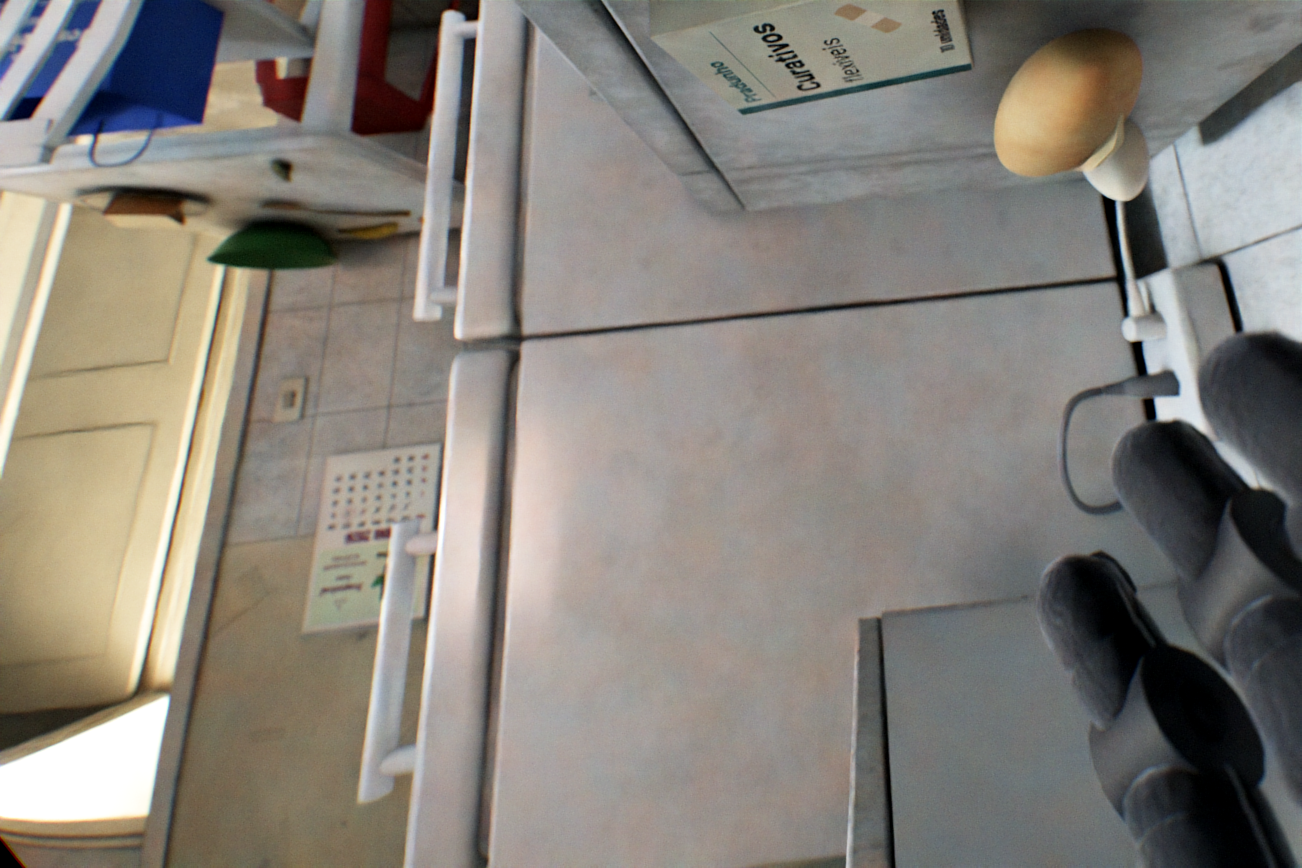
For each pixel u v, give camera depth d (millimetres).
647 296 637
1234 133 514
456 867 517
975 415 602
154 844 1634
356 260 2045
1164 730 82
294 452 1889
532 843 519
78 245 3136
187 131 2855
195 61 1306
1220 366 81
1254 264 505
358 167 1503
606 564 572
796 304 633
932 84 344
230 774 1681
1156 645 92
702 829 519
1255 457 76
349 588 1778
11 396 2235
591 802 525
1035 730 302
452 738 539
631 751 534
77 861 1623
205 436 2938
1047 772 271
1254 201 497
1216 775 80
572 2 248
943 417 602
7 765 2117
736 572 569
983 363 615
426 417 1910
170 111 1252
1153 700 85
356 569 1790
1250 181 500
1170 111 417
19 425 2911
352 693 1723
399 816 1650
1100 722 91
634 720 540
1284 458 72
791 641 553
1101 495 582
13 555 2771
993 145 446
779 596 563
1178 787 79
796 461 593
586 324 631
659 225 657
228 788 1673
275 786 1672
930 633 425
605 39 275
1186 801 78
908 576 566
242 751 1694
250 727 1707
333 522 1824
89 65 1082
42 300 2337
